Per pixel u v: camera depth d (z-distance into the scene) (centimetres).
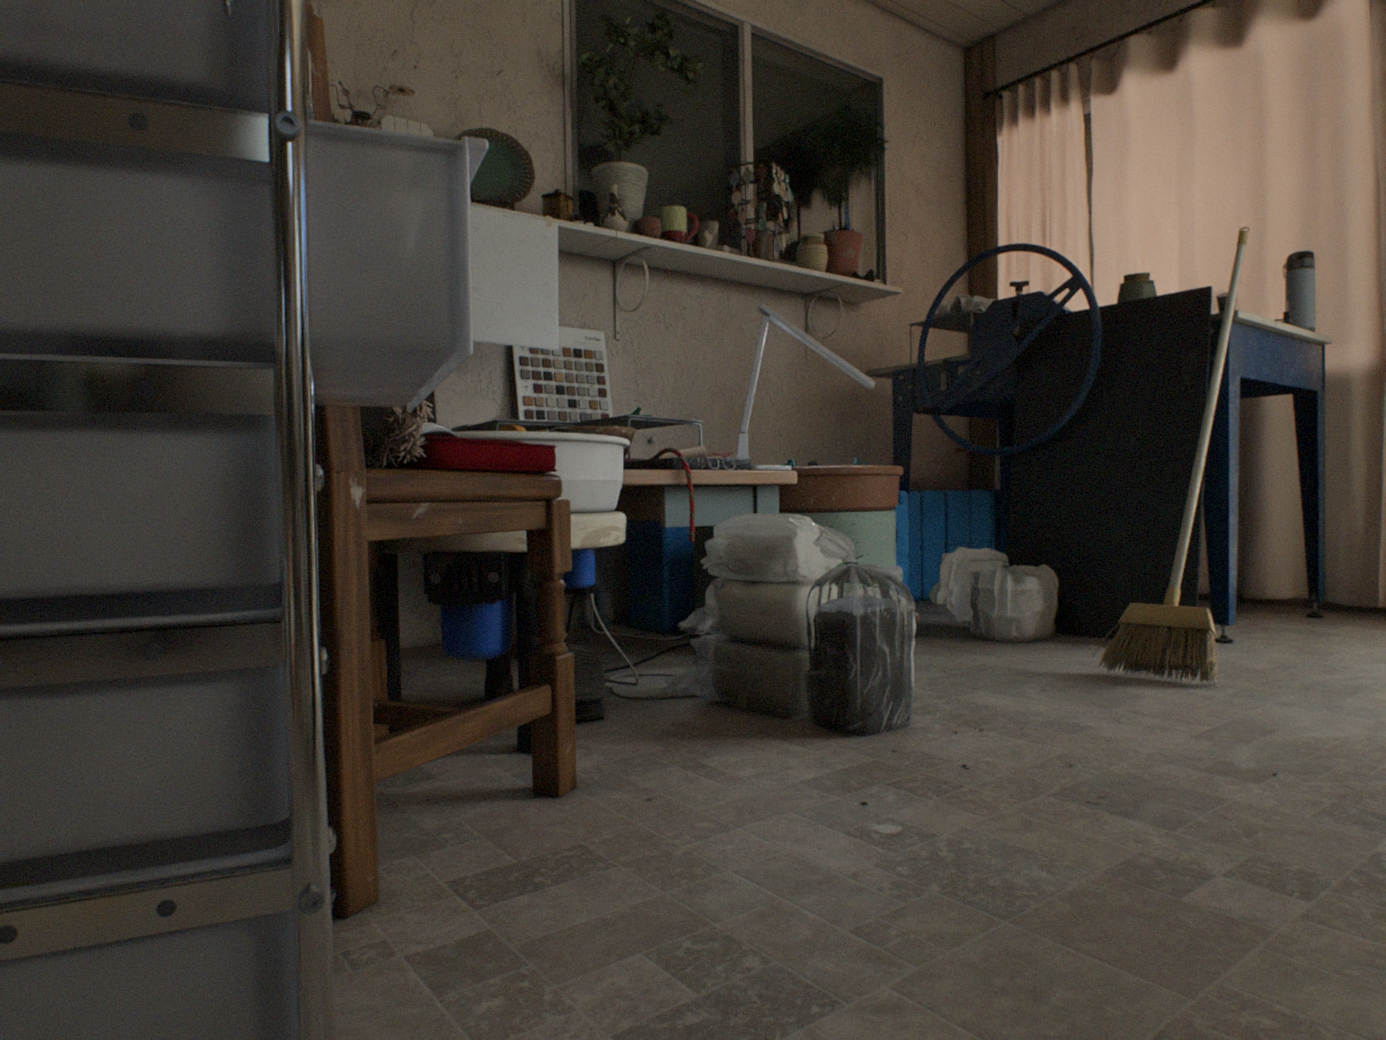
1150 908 85.9
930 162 389.9
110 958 43.1
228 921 45.3
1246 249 305.8
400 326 48.2
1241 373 235.9
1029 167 372.0
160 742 43.9
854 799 119.3
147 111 41.7
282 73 42.5
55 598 67.5
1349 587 282.7
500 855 102.3
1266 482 297.4
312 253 46.3
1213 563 234.9
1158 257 331.7
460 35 257.8
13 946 40.2
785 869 97.2
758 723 160.6
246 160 43.7
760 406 331.1
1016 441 272.4
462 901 90.6
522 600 143.6
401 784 128.7
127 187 42.8
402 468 102.0
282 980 46.5
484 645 141.7
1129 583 240.4
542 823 112.4
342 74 237.7
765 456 332.7
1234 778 124.1
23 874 66.9
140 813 43.6
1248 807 112.6
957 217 402.2
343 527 86.6
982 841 103.8
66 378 40.7
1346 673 192.3
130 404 41.8
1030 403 269.4
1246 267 304.3
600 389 283.4
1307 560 279.7
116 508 42.9
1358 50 273.4
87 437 42.4
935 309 291.5
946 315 309.4
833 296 348.6
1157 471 236.6
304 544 43.4
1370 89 273.4
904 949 79.3
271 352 48.5
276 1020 46.3
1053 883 92.1
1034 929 82.4
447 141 48.2
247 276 45.1
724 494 205.4
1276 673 194.2
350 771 87.2
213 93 44.7
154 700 43.8
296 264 43.0
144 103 41.7
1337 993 70.1
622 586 295.1
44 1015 42.0
